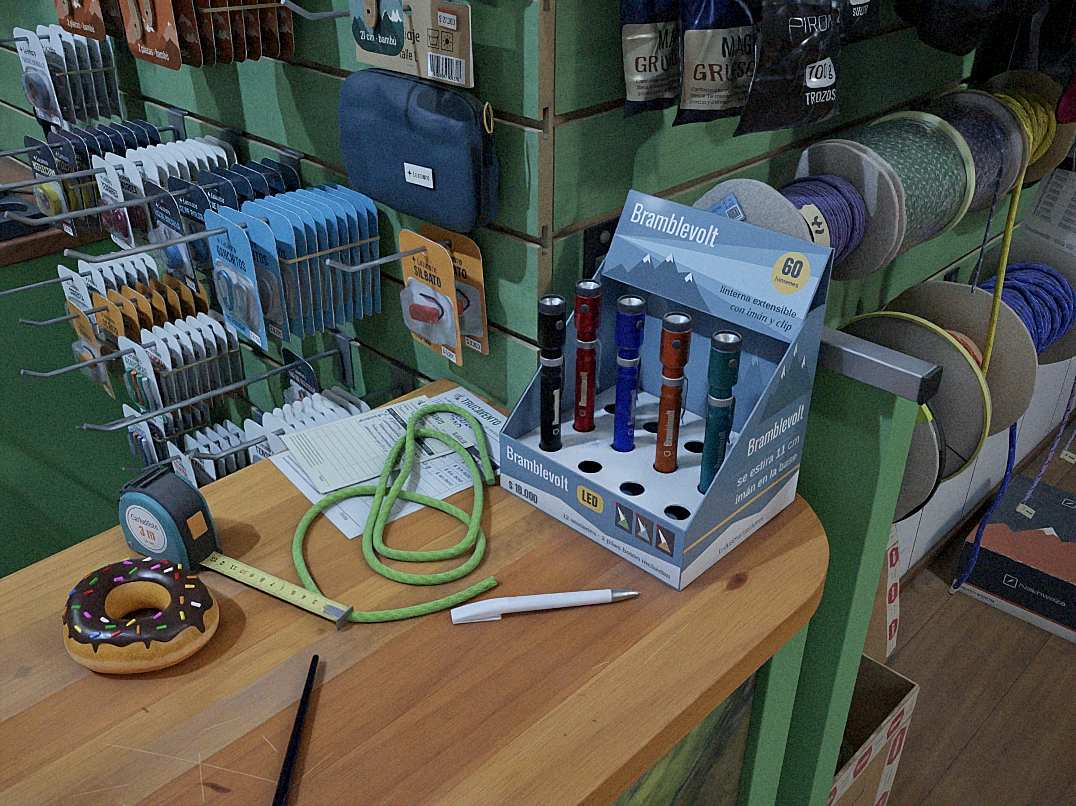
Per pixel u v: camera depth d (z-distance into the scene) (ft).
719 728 2.818
